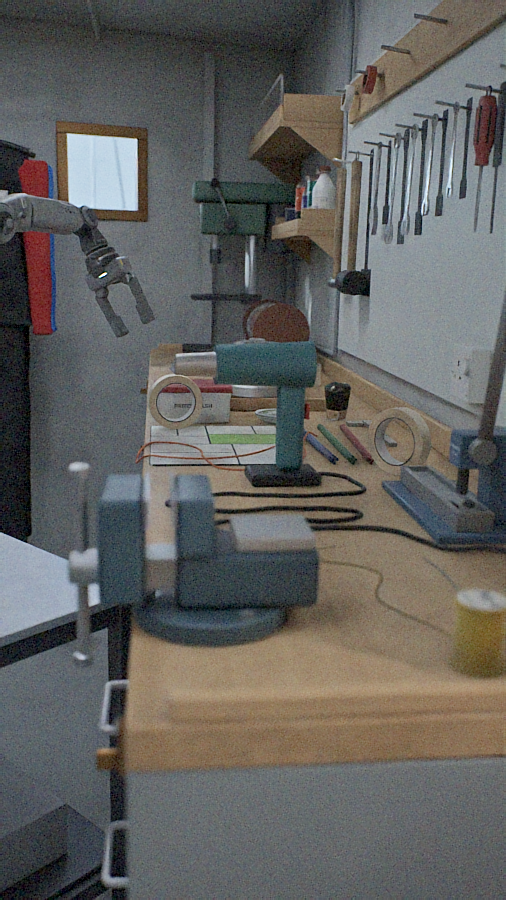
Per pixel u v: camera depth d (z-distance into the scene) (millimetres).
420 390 1719
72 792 1979
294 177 3093
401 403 1786
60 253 3127
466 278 1409
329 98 2298
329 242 2386
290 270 3383
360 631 786
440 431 1540
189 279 3328
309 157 2959
